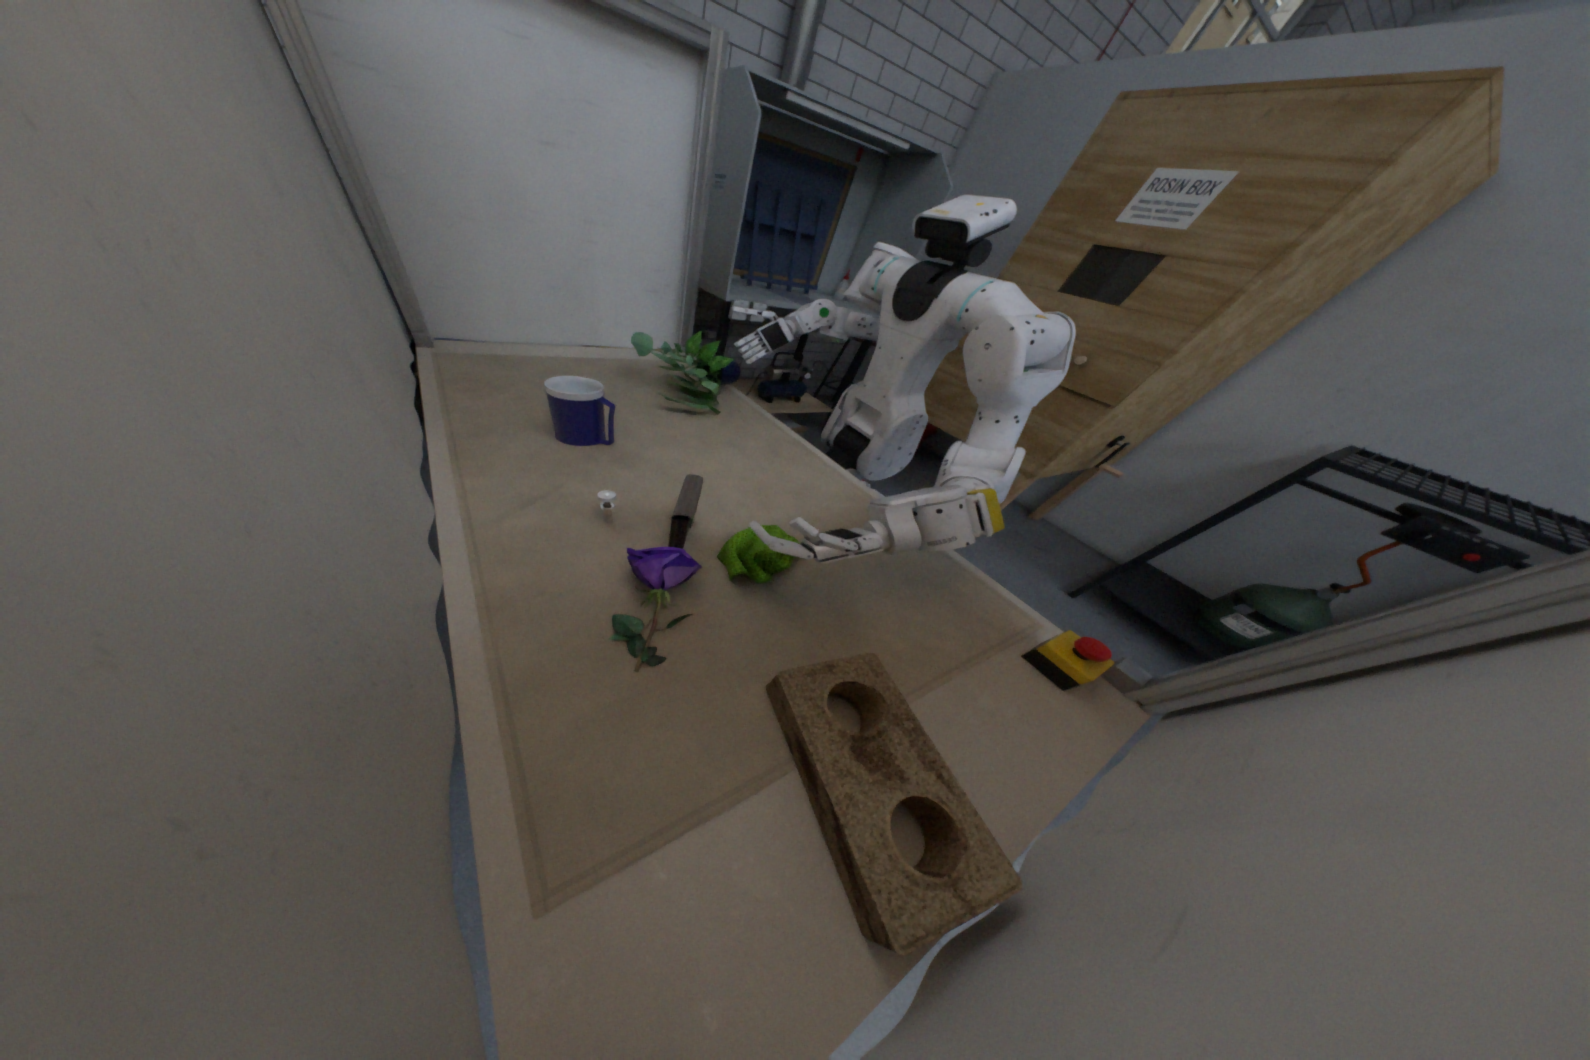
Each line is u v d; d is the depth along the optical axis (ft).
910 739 1.282
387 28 2.317
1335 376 4.536
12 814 0.301
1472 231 3.731
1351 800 0.854
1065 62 6.683
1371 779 0.875
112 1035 0.317
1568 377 3.559
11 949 0.283
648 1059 0.818
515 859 1.015
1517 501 3.742
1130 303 3.993
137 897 0.361
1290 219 3.119
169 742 0.425
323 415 1.021
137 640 0.419
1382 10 8.369
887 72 5.820
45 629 0.350
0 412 0.354
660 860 1.066
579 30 2.611
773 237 6.109
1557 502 3.734
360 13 2.248
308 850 0.564
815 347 9.384
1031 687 1.759
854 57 5.539
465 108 2.655
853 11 5.174
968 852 1.059
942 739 1.488
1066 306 4.424
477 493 2.074
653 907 0.993
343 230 2.201
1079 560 6.574
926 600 2.074
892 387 2.883
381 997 0.595
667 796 1.181
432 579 1.522
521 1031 0.816
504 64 2.590
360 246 2.556
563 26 2.567
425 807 0.940
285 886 0.513
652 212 3.550
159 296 0.624
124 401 0.490
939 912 0.957
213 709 0.484
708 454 2.866
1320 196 2.989
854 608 1.931
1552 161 3.394
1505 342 3.739
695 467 2.690
